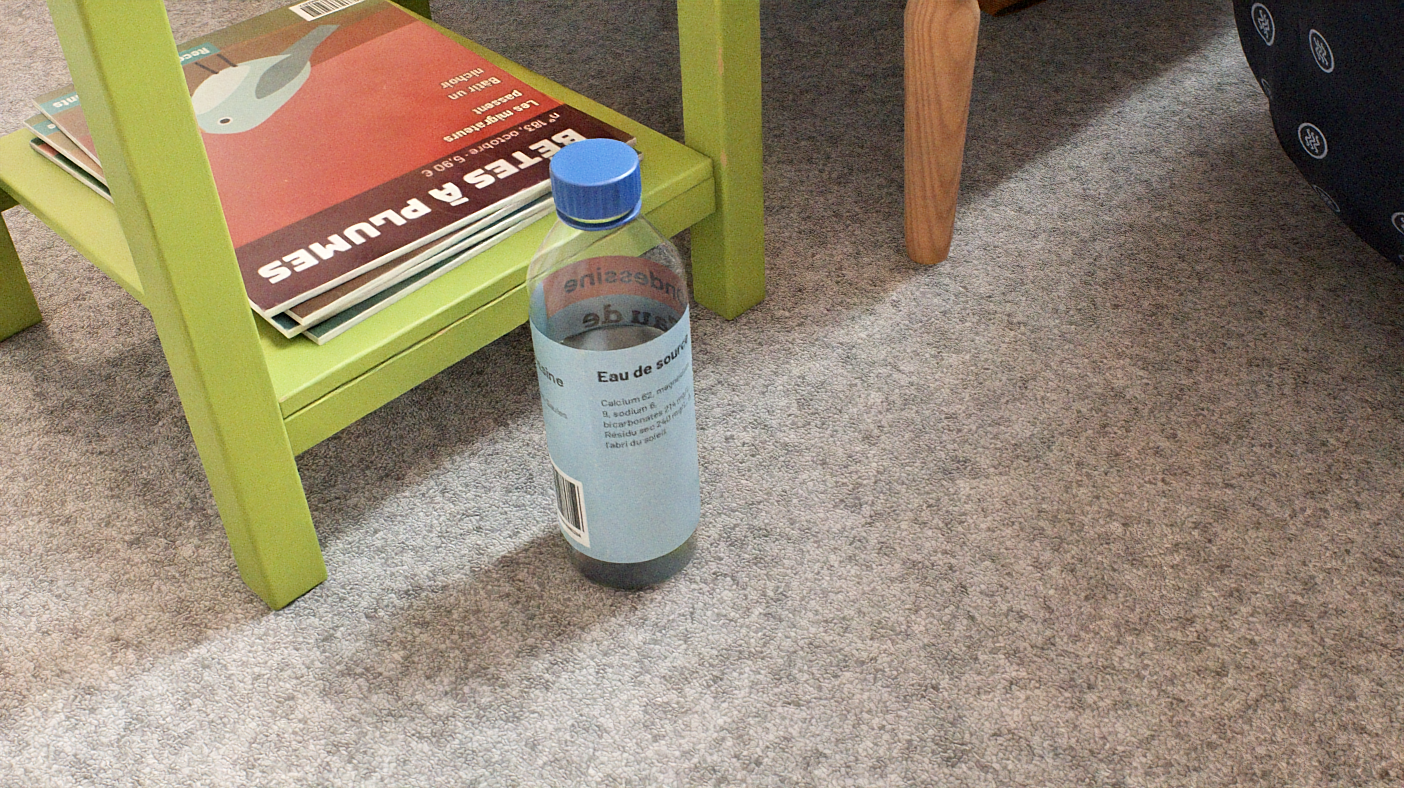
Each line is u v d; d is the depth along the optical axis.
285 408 0.642
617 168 0.570
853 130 0.986
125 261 0.722
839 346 0.815
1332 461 0.730
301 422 0.652
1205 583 0.674
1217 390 0.774
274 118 0.785
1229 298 0.832
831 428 0.764
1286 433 0.747
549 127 0.765
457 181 0.730
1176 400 0.769
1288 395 0.769
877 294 0.849
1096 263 0.862
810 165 0.955
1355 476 0.722
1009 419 0.764
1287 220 0.887
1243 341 0.803
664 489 0.649
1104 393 0.776
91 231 0.744
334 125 0.777
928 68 0.784
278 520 0.659
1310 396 0.767
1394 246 0.700
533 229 0.728
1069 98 1.006
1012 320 0.826
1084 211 0.903
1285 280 0.843
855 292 0.851
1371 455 0.732
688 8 0.730
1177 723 0.617
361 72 0.819
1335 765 0.598
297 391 0.643
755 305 0.846
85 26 0.500
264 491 0.646
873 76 1.039
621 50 1.084
